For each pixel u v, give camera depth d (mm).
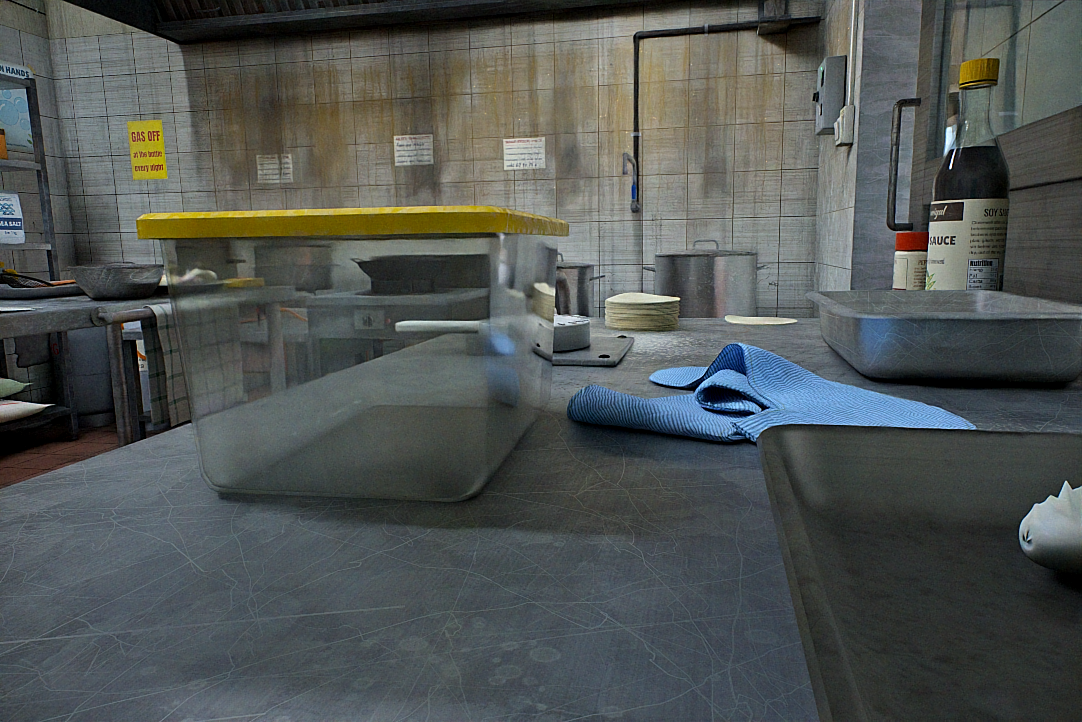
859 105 2279
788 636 188
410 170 3563
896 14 2218
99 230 4000
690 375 533
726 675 171
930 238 768
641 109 3283
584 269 2974
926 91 1401
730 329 835
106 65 3836
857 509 264
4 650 188
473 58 3413
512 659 179
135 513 283
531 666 175
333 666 177
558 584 217
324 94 3600
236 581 223
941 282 754
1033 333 478
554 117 3372
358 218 255
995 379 493
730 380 429
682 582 218
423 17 3375
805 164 3170
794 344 705
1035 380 488
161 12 3534
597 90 3313
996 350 485
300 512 280
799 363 597
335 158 3638
